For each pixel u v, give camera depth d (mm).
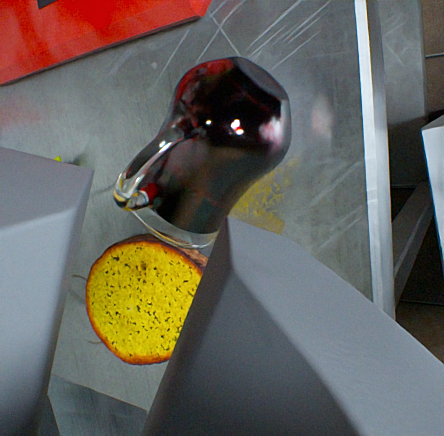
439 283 1001
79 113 298
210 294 51
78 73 288
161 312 275
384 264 217
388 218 226
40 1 258
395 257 404
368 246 207
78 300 358
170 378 66
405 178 774
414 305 1048
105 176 300
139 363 300
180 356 62
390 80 745
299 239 227
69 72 293
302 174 216
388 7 714
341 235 213
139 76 259
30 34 273
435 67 890
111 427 619
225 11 217
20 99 333
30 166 53
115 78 270
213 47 226
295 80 206
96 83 281
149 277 273
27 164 54
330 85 197
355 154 199
